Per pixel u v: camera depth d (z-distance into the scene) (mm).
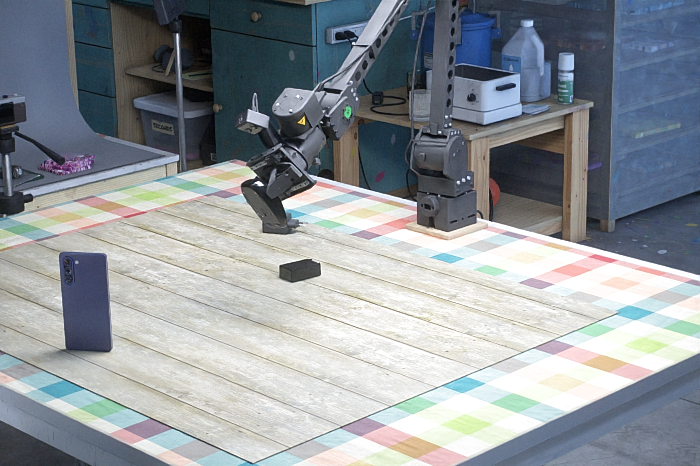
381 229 3307
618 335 2728
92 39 6805
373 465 2276
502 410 2446
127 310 2879
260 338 2738
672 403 4553
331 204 3481
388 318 2817
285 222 2796
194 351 2688
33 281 3036
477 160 5458
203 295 2946
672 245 5880
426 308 2861
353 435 2371
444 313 2835
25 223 3392
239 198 3537
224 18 6176
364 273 3044
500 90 5470
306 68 5912
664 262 5703
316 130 2849
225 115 6297
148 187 3632
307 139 2836
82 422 2433
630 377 2557
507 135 5599
